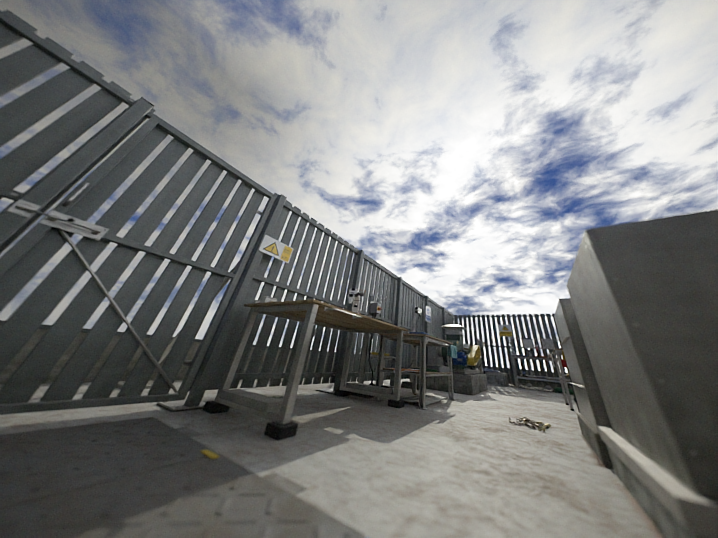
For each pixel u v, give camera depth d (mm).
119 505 522
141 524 475
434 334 5240
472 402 2478
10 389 918
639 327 617
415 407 1921
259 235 1997
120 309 1207
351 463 841
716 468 467
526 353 5694
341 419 1397
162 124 1474
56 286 1053
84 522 469
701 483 467
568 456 1106
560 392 4607
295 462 812
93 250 1165
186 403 1344
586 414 1330
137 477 635
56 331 1032
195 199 1596
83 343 1088
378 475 772
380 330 2306
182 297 1437
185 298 1449
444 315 5826
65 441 805
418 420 1531
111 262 1210
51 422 974
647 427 630
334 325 2260
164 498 561
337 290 2723
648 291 642
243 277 1743
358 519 556
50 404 963
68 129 1191
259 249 1867
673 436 510
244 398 1196
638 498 717
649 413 600
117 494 557
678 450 499
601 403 1135
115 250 1230
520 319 6107
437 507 629
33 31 1152
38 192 1022
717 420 492
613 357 782
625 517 658
